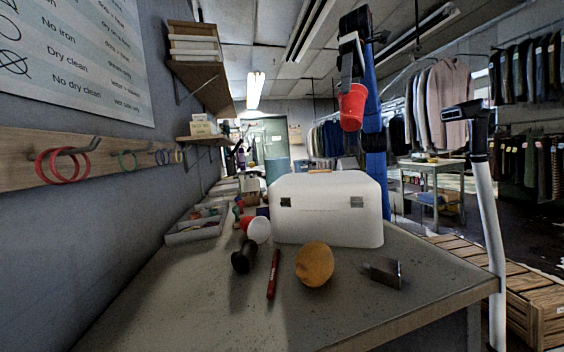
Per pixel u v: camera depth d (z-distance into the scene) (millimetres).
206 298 318
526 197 2356
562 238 1626
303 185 459
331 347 226
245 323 265
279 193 464
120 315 300
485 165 575
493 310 639
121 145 378
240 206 664
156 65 625
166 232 566
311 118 5823
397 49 2667
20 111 227
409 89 1485
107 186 352
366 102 666
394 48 2619
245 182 936
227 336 249
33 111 241
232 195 1007
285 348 227
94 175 304
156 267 423
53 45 273
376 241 415
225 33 2185
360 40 468
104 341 258
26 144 215
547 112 2122
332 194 427
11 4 227
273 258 395
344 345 229
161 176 574
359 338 235
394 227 501
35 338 218
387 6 1998
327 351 223
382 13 2101
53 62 271
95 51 354
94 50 352
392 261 328
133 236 412
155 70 613
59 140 253
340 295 297
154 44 627
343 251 415
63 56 287
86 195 305
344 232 428
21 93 227
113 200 364
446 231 1921
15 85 222
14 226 210
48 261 240
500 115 2512
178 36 726
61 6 293
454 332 298
